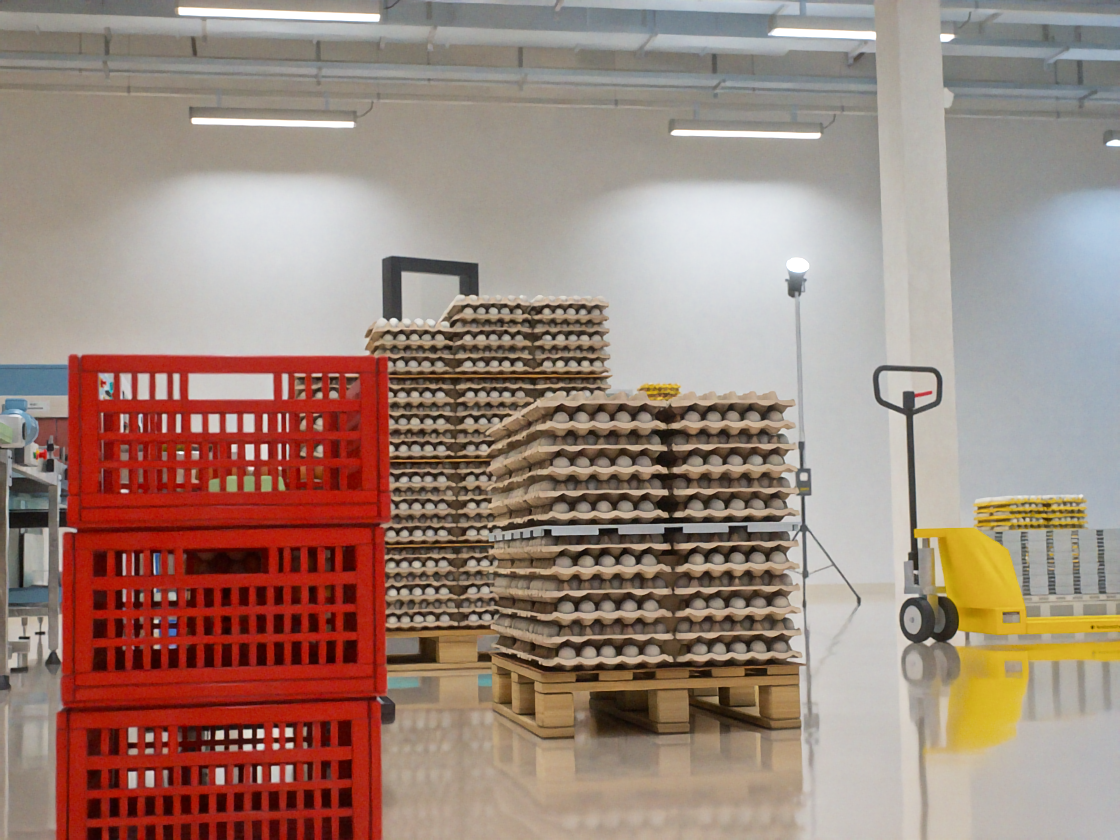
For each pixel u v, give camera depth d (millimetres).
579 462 3840
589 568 3816
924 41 9317
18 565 10011
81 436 2135
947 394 9175
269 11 12980
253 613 2166
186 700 2139
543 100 16688
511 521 4247
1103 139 17811
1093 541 9588
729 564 3872
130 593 2143
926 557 7624
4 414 5611
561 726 3823
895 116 9340
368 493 2203
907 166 9241
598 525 3824
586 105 16770
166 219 16678
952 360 9196
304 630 2178
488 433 4638
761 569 3882
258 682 2158
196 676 2144
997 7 14080
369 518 2201
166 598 2150
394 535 6348
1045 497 11958
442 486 6391
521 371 6480
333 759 2170
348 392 2618
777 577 3909
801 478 14373
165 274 16634
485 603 6394
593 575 3870
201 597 2158
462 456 6459
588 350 6559
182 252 16680
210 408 2172
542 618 3809
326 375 2209
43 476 6890
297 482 2765
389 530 6354
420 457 6431
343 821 2559
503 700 4509
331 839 2396
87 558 2132
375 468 2208
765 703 3946
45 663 7350
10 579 9672
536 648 4020
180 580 2151
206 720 2147
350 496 2198
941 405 9164
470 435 6436
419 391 6434
